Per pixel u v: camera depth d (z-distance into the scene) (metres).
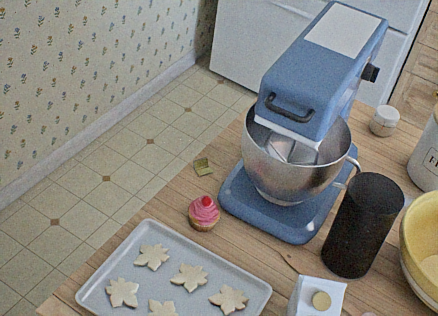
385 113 1.384
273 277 1.071
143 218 1.132
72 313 0.965
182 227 1.128
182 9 2.749
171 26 2.734
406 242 1.006
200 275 1.039
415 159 1.289
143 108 2.782
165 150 2.590
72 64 2.209
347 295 1.064
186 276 1.033
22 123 2.115
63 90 2.236
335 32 1.059
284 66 0.959
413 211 1.093
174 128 2.706
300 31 2.562
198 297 1.018
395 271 1.119
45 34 1.998
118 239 1.087
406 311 1.055
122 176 2.441
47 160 2.347
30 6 1.874
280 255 1.110
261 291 1.043
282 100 0.940
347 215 0.994
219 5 2.733
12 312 1.928
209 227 1.117
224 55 2.889
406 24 2.271
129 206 2.327
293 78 0.937
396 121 1.384
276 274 1.077
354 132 1.413
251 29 2.706
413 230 1.128
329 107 0.906
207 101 2.886
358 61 1.002
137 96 2.738
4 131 2.049
